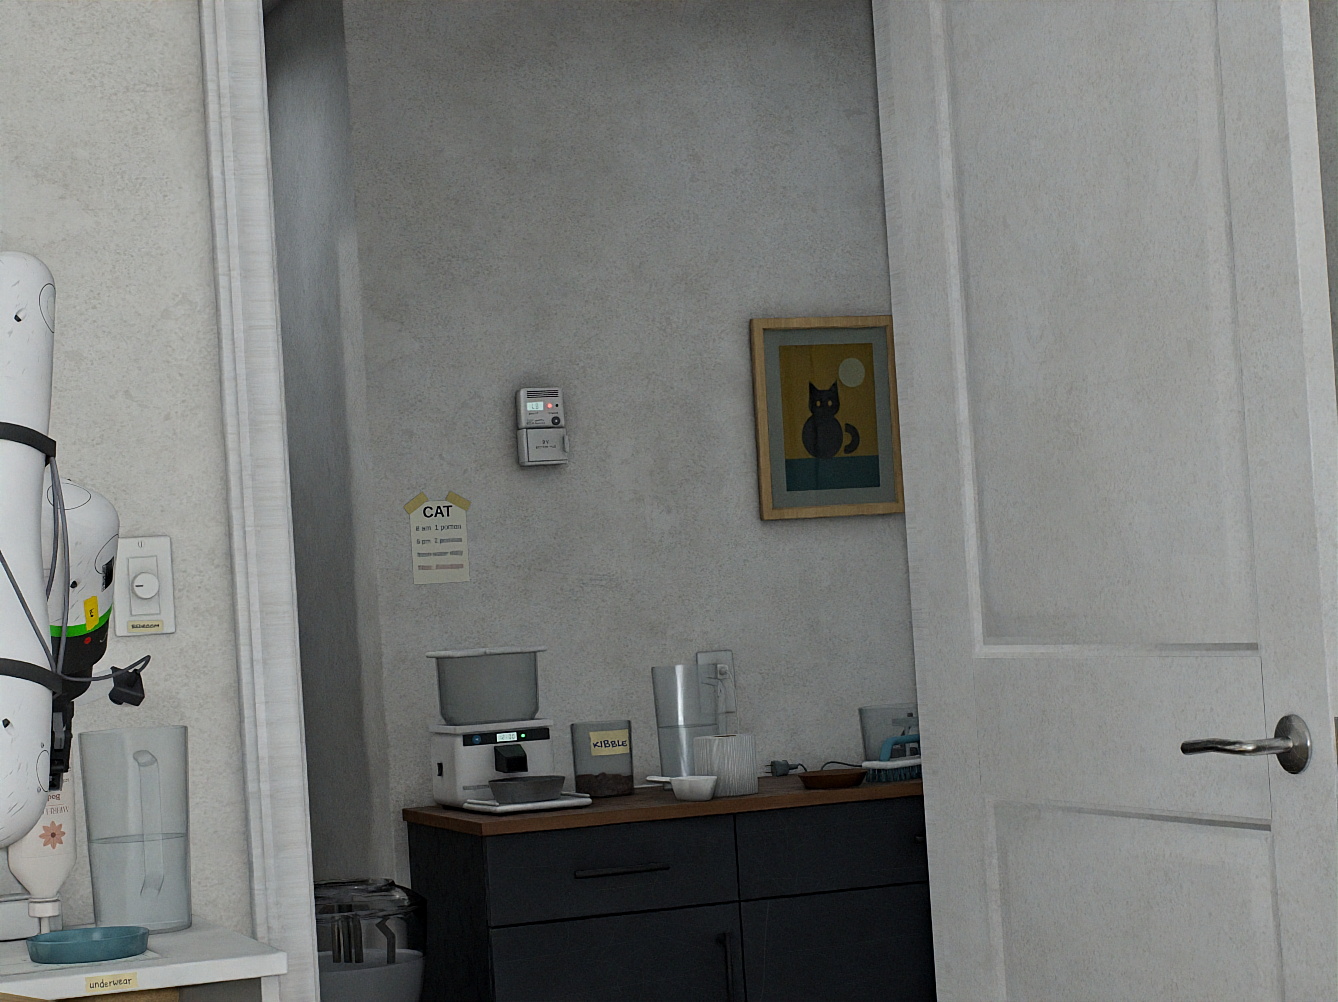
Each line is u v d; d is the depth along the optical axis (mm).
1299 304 2848
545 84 5213
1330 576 2841
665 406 5266
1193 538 3052
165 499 3294
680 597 5258
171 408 3302
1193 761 3068
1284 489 2887
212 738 3299
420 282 5108
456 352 5126
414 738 5061
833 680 5361
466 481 5120
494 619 5126
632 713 5212
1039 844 3394
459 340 5129
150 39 3315
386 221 5091
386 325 5081
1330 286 3022
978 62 3444
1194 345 3033
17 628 2307
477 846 4627
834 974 4797
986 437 3469
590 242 5229
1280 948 2933
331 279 5249
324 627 5422
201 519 3308
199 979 2786
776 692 5317
